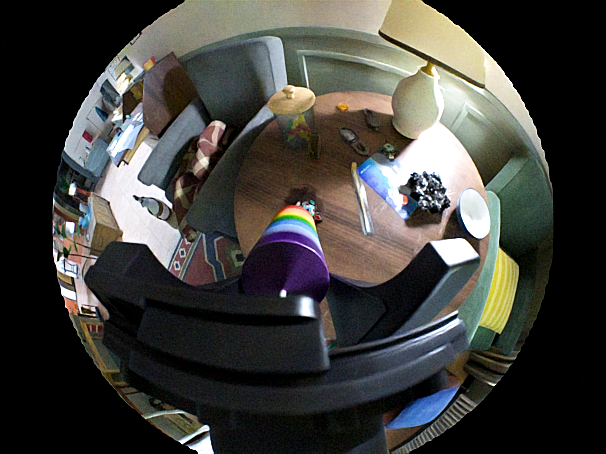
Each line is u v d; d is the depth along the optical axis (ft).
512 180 1.037
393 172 1.370
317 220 1.350
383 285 0.190
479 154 1.653
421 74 0.816
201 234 4.162
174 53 1.907
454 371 2.236
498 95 0.608
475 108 1.119
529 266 1.055
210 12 0.917
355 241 1.271
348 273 1.219
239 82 2.059
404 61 1.256
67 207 3.860
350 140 1.459
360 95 1.680
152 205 3.727
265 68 1.750
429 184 1.196
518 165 0.847
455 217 1.189
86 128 3.569
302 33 1.386
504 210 1.377
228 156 1.971
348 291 0.292
